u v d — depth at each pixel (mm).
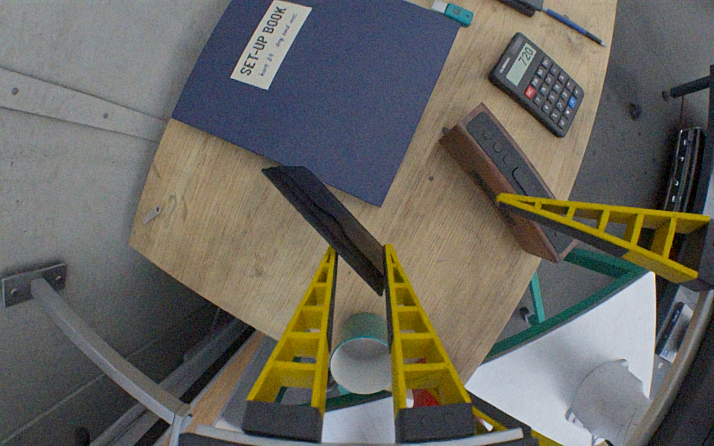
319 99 331
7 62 136
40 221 262
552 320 463
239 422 1390
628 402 316
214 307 1145
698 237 69
